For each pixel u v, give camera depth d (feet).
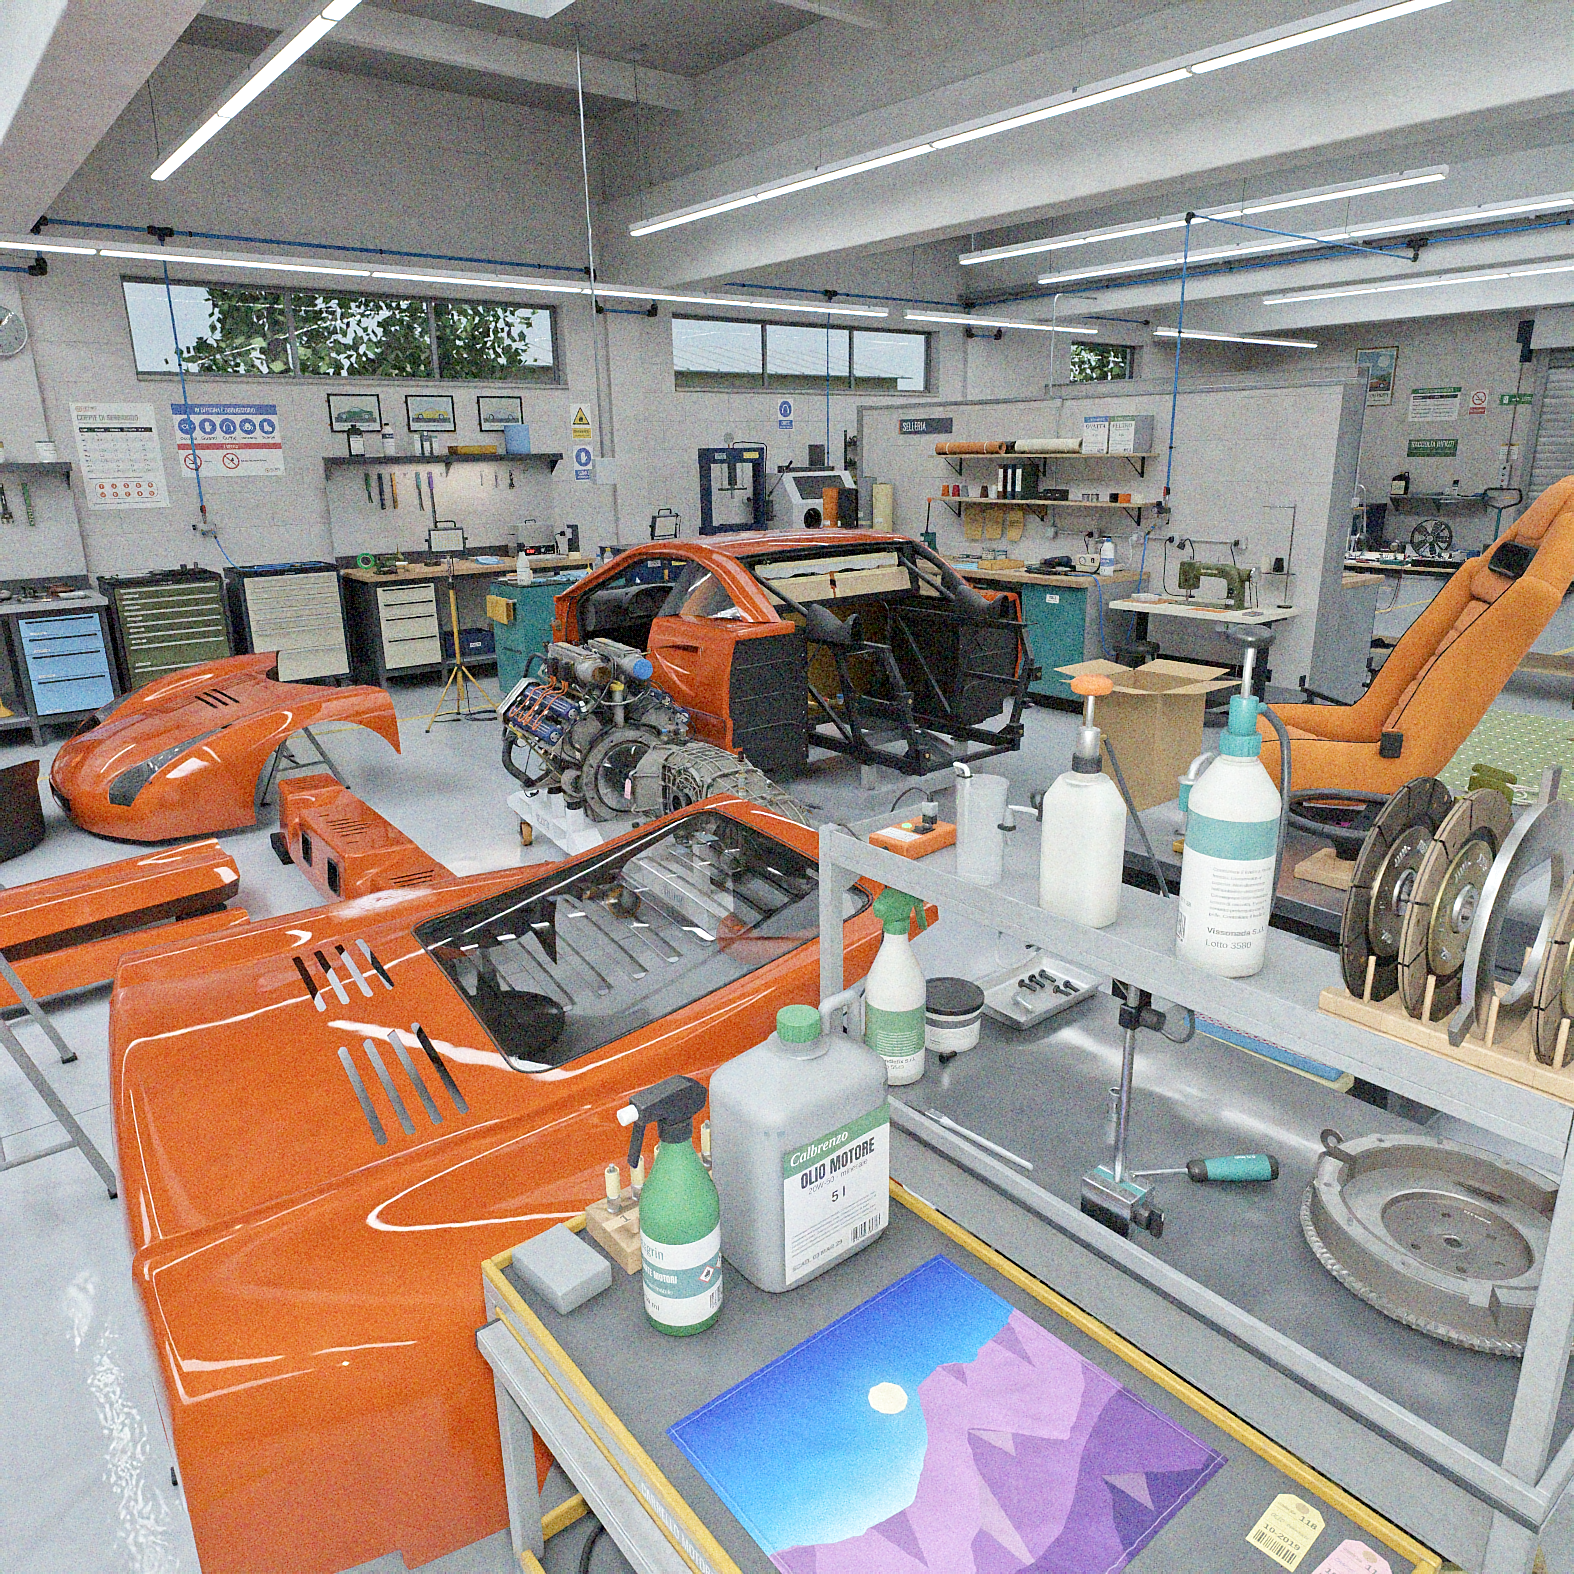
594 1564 4.495
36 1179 9.302
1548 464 43.975
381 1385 5.297
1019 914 4.092
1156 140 18.096
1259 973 3.714
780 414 36.326
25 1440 6.827
